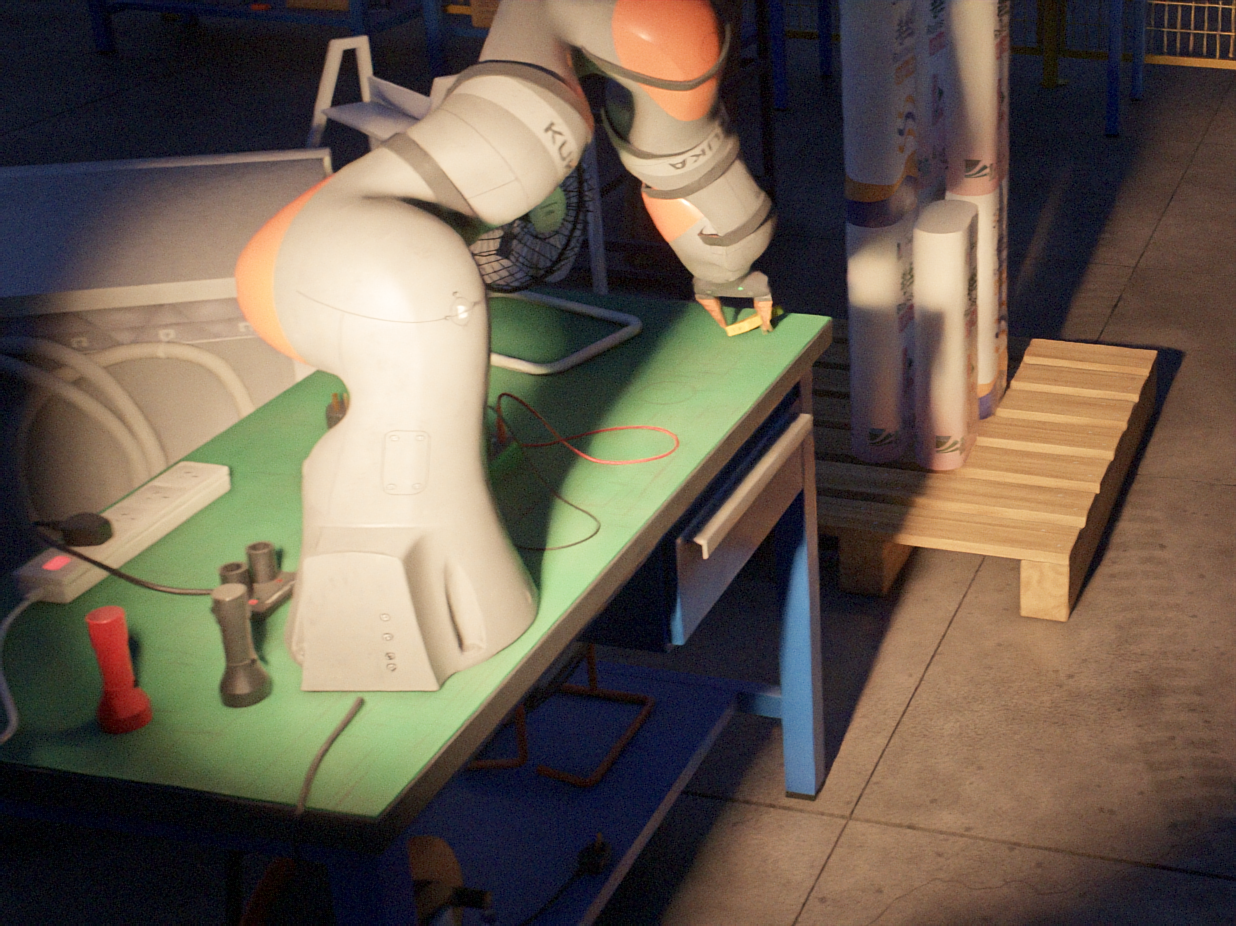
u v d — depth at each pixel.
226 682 1.734
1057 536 3.431
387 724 1.716
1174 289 5.043
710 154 2.143
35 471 2.590
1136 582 3.565
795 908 2.686
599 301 2.710
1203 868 2.781
